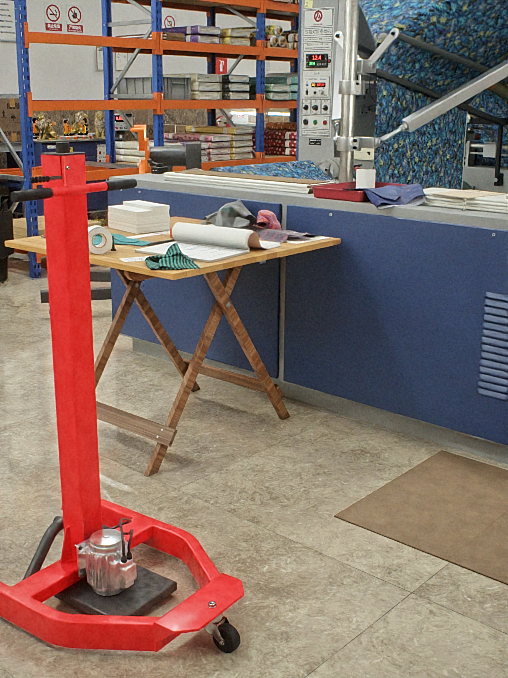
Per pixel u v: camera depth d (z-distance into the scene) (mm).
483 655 1718
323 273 2890
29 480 2497
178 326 3452
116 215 2921
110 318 4330
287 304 3029
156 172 3695
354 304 2828
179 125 8538
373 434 2864
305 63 4838
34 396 3198
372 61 3091
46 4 7723
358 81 3027
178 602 1899
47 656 1705
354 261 2792
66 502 1878
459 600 1911
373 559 2084
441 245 2560
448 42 3251
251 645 1750
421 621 1833
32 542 2148
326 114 4813
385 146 3326
